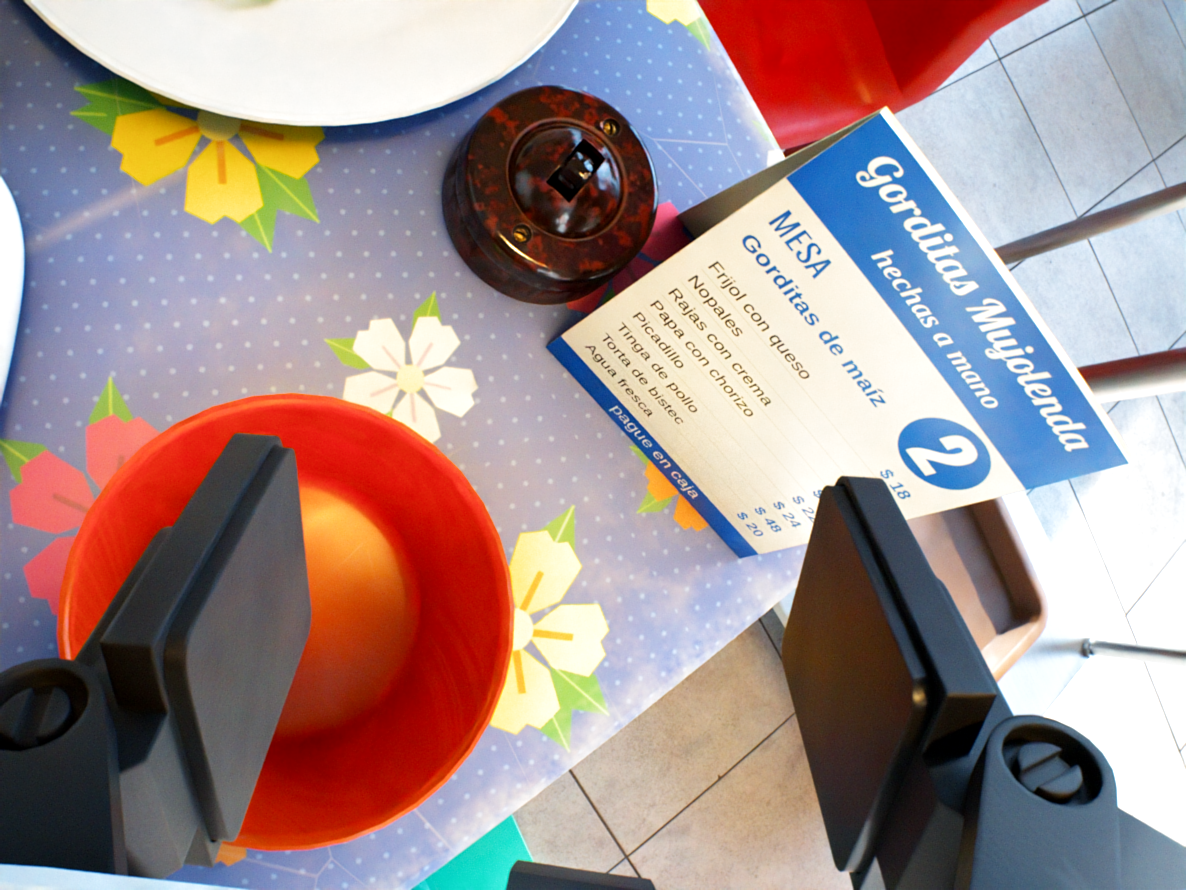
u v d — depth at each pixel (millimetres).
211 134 265
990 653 1134
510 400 295
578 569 299
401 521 263
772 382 253
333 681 258
